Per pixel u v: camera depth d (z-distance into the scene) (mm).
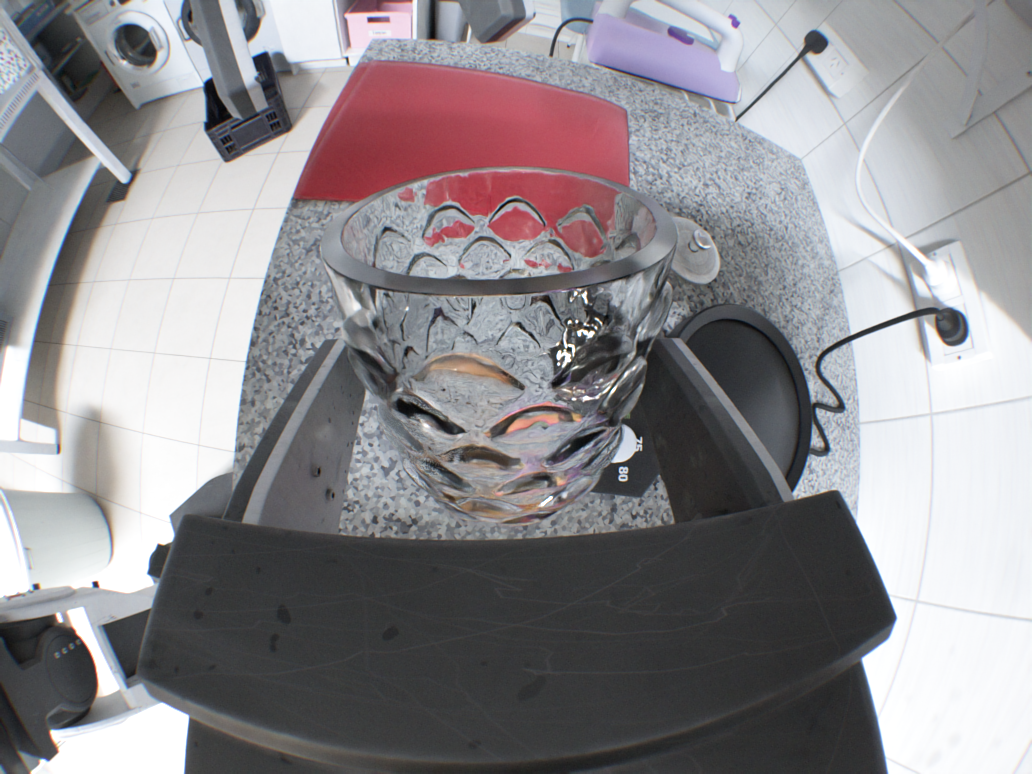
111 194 953
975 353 156
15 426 533
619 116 308
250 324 1044
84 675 127
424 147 262
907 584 204
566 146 287
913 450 238
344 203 247
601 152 292
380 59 280
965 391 179
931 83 136
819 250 348
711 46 448
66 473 757
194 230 1041
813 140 355
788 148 409
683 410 78
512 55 309
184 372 968
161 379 943
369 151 252
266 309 225
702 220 308
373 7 1194
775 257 323
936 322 185
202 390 976
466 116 275
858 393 324
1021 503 97
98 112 955
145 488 865
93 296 895
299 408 66
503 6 60
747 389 266
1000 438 133
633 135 313
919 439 232
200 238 1043
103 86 916
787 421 271
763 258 318
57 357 808
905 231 241
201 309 1012
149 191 1010
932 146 172
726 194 324
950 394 197
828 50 248
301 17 903
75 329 853
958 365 183
